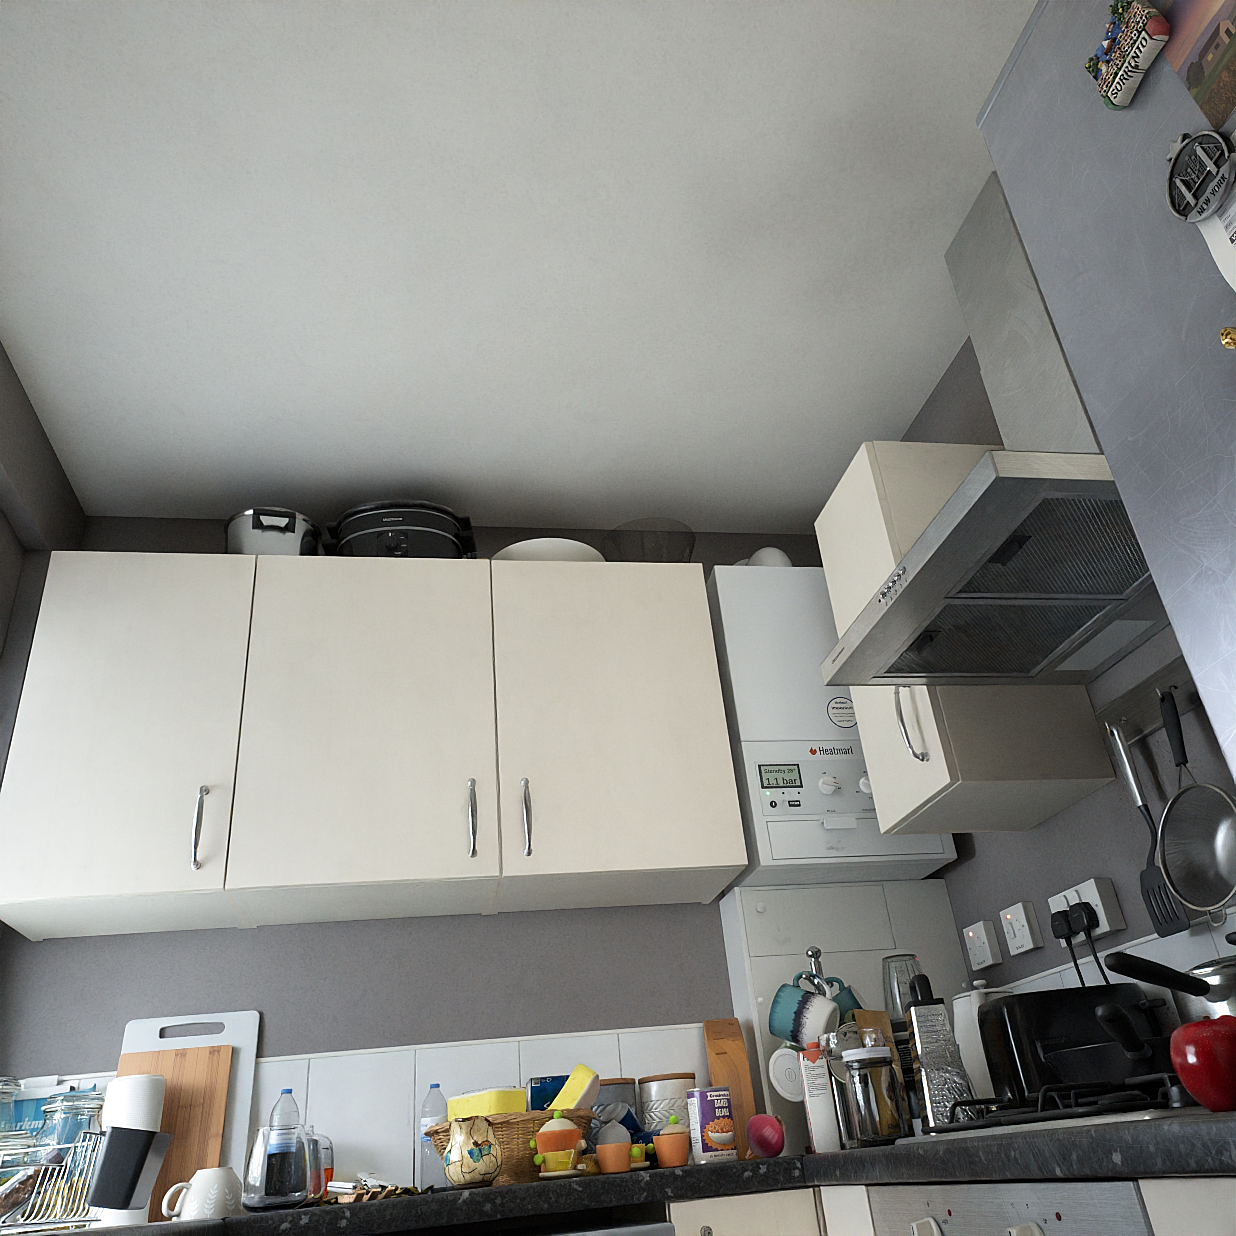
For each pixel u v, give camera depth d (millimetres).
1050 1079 1559
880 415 2482
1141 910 1723
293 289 1981
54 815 1891
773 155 1815
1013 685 1834
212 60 1583
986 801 1834
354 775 2024
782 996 1914
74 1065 1985
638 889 2177
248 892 1916
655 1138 1636
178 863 1887
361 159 1750
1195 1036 838
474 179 1802
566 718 2165
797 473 2661
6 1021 2000
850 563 2117
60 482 2366
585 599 2315
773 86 1701
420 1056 2088
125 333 2044
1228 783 1543
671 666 2271
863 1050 1541
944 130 1805
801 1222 1553
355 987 2135
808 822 2171
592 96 1686
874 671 1720
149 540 2547
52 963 2061
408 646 2180
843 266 2055
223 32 1548
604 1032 2171
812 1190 1576
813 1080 1739
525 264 1976
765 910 2236
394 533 2355
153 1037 2018
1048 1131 978
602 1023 2187
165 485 2472
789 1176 1561
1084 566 1476
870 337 2241
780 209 1918
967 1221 1155
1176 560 740
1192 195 721
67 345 2059
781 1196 1564
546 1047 2138
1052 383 1696
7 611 2199
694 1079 2078
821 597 2460
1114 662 1777
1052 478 1258
